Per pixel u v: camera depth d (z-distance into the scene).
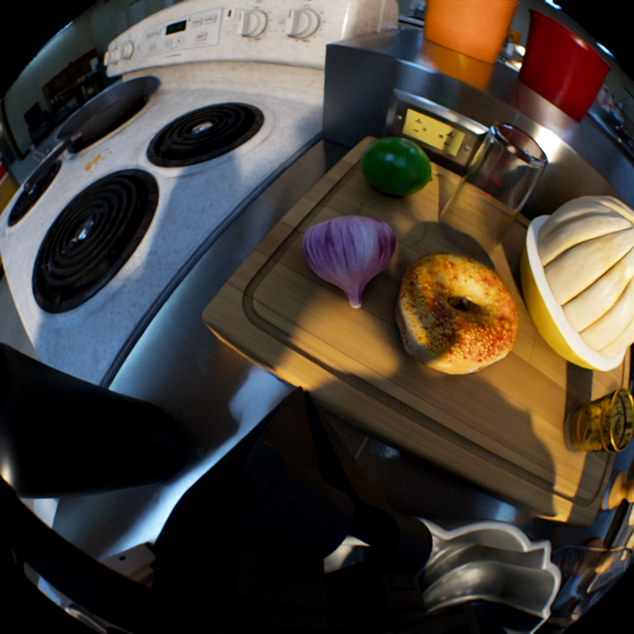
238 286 0.210
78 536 0.148
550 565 0.084
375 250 0.163
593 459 0.158
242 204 0.301
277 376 0.209
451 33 0.237
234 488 0.072
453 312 0.171
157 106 0.423
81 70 2.007
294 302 0.206
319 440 0.092
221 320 0.199
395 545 0.051
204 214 0.292
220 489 0.069
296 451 0.066
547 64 0.177
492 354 0.169
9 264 0.270
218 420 0.213
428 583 0.154
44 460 0.063
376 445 0.210
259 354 0.191
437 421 0.177
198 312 0.247
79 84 1.459
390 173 0.212
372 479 0.200
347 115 0.299
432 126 0.251
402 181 0.215
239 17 0.226
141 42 0.306
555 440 0.169
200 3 0.222
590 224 0.123
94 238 0.268
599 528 0.152
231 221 0.296
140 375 0.222
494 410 0.180
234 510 0.068
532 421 0.176
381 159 0.209
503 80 0.228
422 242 0.232
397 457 0.207
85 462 0.091
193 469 0.196
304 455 0.067
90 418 0.104
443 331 0.167
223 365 0.230
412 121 0.258
